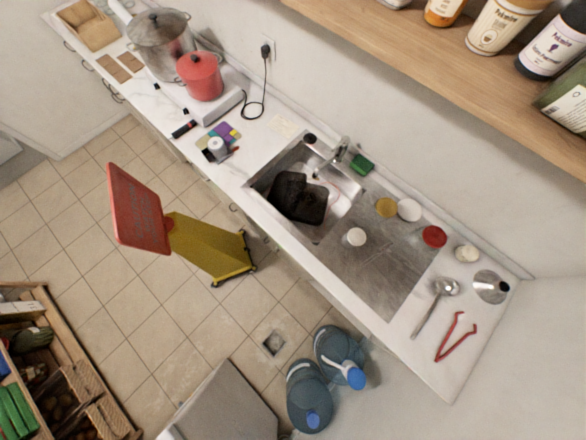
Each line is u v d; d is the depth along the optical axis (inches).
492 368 27.48
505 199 26.88
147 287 66.43
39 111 68.16
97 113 80.69
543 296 28.80
